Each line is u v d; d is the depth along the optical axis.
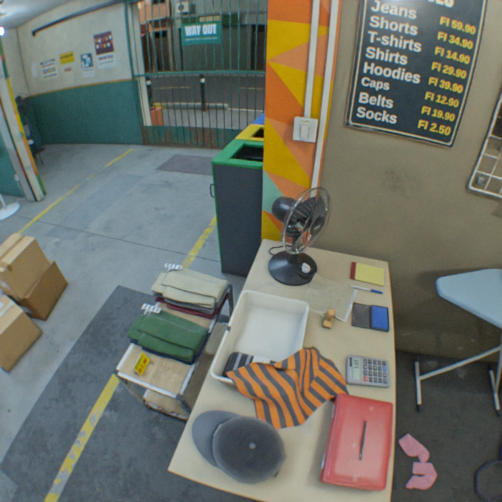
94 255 2.347
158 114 4.682
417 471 1.105
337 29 0.732
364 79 0.810
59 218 2.801
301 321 0.958
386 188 1.053
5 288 1.552
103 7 2.956
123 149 4.390
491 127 0.752
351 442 0.597
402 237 1.174
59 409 1.298
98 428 1.259
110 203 3.029
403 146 0.926
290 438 0.678
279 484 0.581
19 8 2.254
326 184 1.118
